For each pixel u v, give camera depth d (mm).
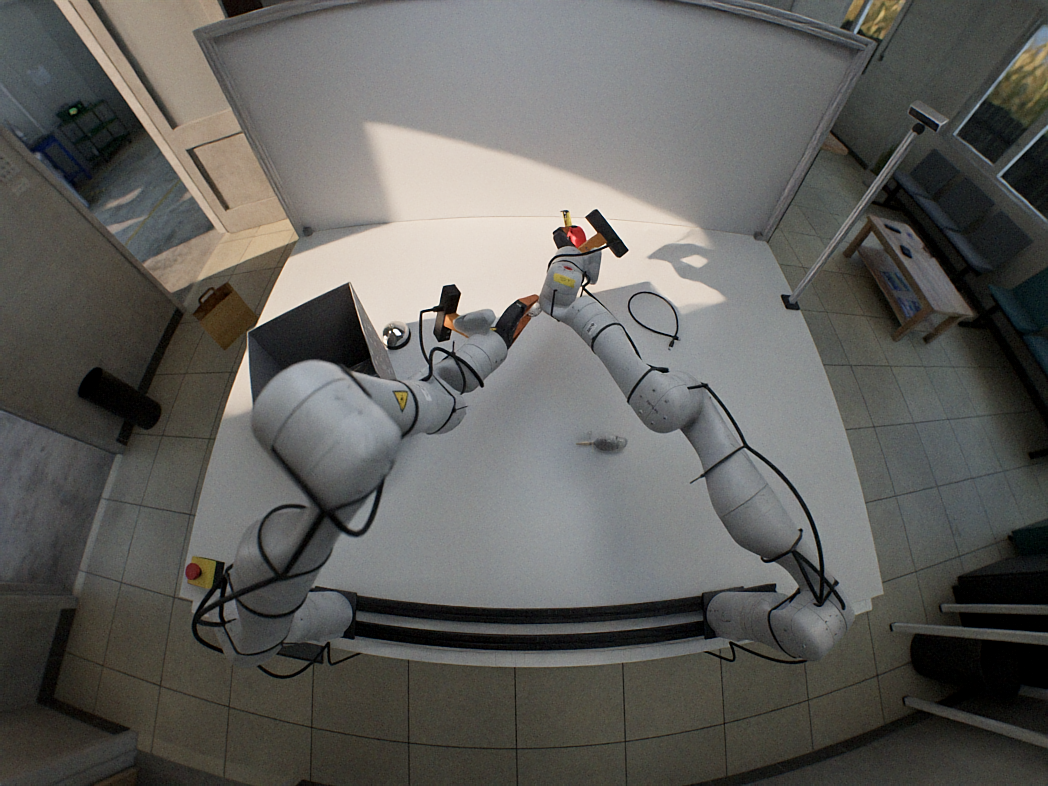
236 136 1913
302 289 1112
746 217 1206
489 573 738
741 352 1011
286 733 1076
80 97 3483
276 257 2406
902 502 1572
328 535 267
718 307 1089
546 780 1056
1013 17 1491
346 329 853
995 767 602
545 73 812
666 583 726
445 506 805
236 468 819
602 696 1231
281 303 1085
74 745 747
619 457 864
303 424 227
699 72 773
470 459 858
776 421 908
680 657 1299
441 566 742
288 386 233
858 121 3430
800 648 378
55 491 1471
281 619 328
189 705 1066
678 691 1227
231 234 2594
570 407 924
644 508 807
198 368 1940
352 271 1144
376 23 661
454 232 1226
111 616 1196
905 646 1207
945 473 1639
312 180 1060
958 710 850
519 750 1119
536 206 1230
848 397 1900
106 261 1483
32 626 956
